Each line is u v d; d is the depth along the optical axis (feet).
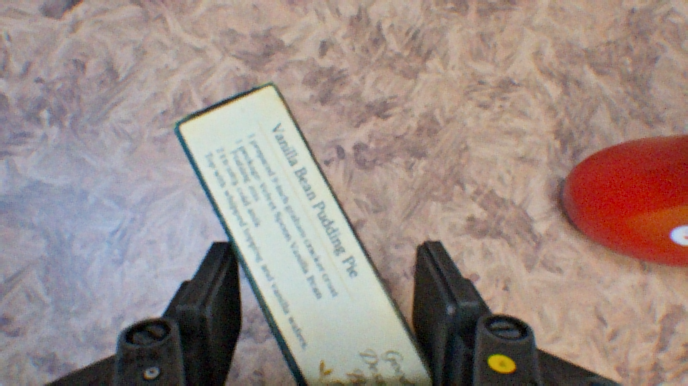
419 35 0.797
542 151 0.766
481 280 0.711
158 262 0.681
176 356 0.292
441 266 0.403
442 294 0.366
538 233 0.734
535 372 0.284
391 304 0.411
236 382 0.652
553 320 0.705
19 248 0.670
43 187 0.692
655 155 0.551
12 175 0.693
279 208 0.418
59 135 0.711
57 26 0.751
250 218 0.412
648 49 0.825
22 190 0.689
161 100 0.736
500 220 0.734
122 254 0.679
